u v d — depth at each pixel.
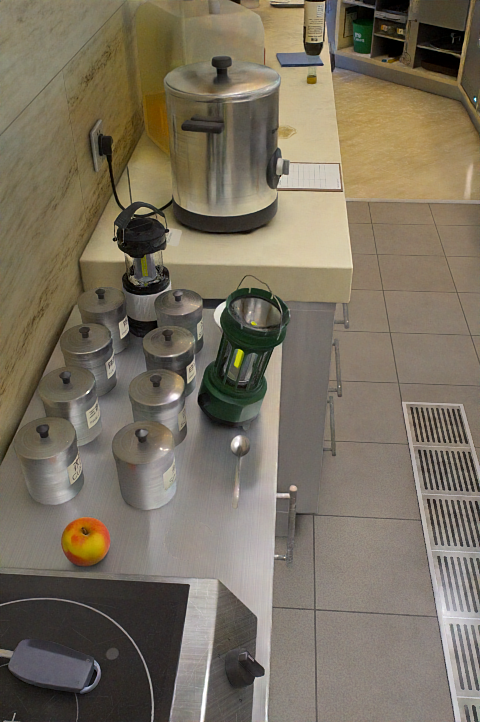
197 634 0.719
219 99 1.303
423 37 4.852
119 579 0.772
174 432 1.053
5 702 0.663
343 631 1.701
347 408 2.335
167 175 1.737
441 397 2.372
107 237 1.487
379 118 4.530
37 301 1.196
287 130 1.970
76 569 0.904
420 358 2.543
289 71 2.420
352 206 3.528
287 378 1.584
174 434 1.055
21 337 1.129
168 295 1.232
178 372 1.124
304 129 1.976
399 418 2.293
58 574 0.778
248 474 1.029
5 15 1.023
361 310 2.792
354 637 1.688
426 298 2.854
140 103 1.952
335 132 1.954
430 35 4.891
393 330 2.682
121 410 1.144
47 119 1.214
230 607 0.768
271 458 1.054
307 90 2.252
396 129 4.370
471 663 1.629
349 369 2.498
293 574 1.830
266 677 0.787
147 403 1.009
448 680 1.601
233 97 1.303
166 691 0.670
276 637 1.691
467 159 3.980
